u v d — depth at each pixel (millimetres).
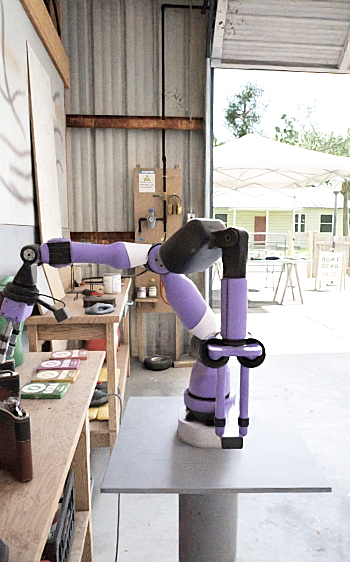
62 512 1110
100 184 3936
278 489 738
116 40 3760
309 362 4013
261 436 927
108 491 738
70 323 1894
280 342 4762
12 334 830
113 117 3853
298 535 1696
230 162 6239
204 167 3783
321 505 1886
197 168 4004
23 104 2289
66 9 3687
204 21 3806
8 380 827
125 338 3548
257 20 3432
